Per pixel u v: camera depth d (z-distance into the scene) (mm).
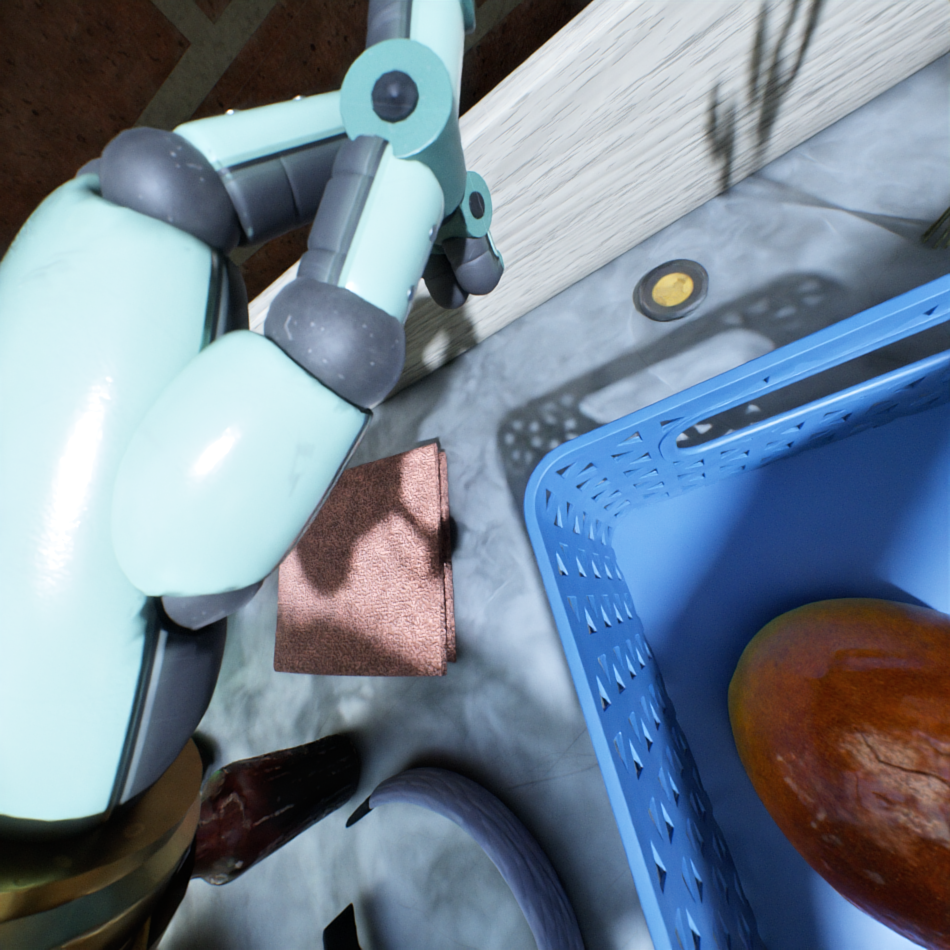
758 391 113
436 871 218
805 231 207
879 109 205
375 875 234
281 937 254
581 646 110
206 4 171
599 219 226
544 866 185
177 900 64
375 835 240
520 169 189
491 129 171
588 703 102
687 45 163
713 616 181
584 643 116
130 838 53
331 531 278
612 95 172
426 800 200
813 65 183
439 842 221
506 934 195
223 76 193
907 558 156
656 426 121
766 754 131
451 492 275
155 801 60
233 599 54
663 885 96
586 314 258
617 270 255
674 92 177
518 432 261
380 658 233
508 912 197
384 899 228
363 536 263
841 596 162
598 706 103
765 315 207
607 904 179
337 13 184
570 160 192
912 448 163
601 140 187
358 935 230
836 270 196
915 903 104
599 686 115
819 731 120
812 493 175
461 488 272
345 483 283
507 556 243
